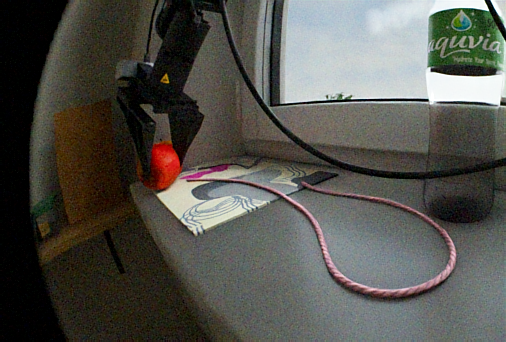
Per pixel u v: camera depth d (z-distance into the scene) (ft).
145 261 1.536
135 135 0.591
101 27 0.669
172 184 0.833
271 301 0.346
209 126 1.242
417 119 0.915
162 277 1.721
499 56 0.566
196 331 2.032
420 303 0.379
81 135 0.628
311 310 0.343
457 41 0.540
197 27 0.622
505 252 0.527
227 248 0.471
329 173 1.093
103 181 0.888
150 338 1.351
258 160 1.146
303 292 0.382
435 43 0.579
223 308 0.303
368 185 0.973
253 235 0.545
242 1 1.216
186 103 0.770
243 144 1.523
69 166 0.520
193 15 0.572
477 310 0.360
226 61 1.257
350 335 0.305
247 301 0.333
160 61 0.575
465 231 0.627
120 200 1.063
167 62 0.593
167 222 0.526
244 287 0.364
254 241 0.519
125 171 1.346
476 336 0.308
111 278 1.062
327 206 0.757
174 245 0.431
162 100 0.612
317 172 1.104
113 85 1.058
